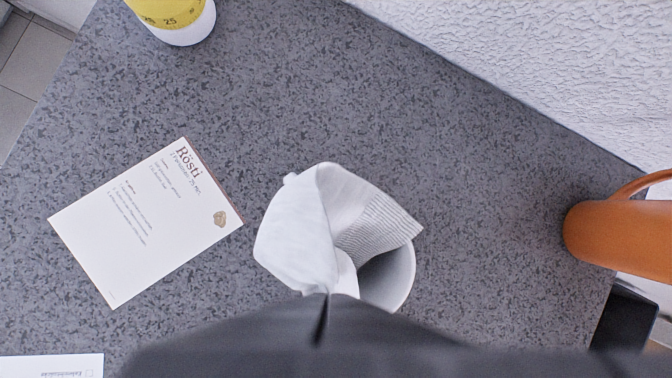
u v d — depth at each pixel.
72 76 0.235
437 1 0.223
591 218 0.260
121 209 0.237
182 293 0.243
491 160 0.282
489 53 0.249
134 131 0.240
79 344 0.231
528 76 0.254
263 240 0.158
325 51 0.263
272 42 0.257
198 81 0.248
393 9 0.252
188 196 0.244
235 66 0.252
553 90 0.256
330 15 0.264
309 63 0.260
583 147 0.296
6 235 0.226
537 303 0.285
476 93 0.281
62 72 0.234
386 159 0.268
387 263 0.210
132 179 0.239
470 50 0.256
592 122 0.272
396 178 0.269
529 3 0.191
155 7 0.198
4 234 0.226
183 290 0.243
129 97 0.240
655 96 0.213
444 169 0.275
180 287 0.242
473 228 0.278
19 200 0.228
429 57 0.276
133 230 0.238
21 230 0.228
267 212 0.174
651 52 0.184
